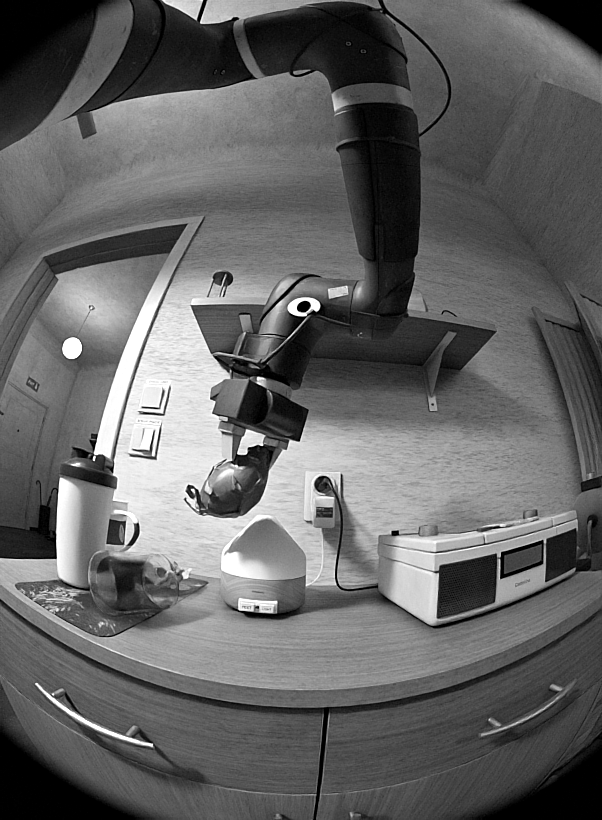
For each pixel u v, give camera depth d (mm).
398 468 640
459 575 260
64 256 1001
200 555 533
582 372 758
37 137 652
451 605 244
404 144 188
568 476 641
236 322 615
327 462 638
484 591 251
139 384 689
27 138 565
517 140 948
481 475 639
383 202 237
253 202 1097
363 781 76
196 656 169
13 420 2552
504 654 142
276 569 335
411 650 194
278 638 239
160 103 910
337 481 614
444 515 596
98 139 1004
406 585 320
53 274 1081
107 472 322
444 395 727
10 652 84
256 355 369
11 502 2330
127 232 983
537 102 560
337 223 1037
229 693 130
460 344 650
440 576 259
